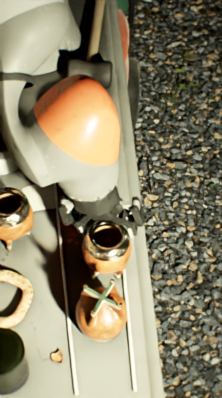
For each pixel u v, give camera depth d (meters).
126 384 1.224
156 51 2.804
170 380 2.004
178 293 2.181
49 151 1.000
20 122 1.029
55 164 1.009
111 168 1.077
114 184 1.125
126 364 1.246
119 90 1.633
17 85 1.023
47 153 1.002
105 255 1.251
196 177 2.437
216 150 2.511
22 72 1.017
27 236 1.394
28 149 1.004
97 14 1.740
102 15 1.753
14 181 1.472
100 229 1.315
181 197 2.390
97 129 0.989
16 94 1.029
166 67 2.738
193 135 2.544
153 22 2.900
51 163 1.009
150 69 2.737
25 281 1.316
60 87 1.007
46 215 1.425
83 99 0.983
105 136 1.004
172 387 1.995
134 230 1.263
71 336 1.268
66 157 1.001
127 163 1.508
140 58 2.775
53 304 1.310
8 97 1.012
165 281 2.197
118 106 1.603
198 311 2.136
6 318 1.271
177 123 2.579
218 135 2.550
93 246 1.253
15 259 1.363
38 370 1.234
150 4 2.967
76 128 0.982
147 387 1.222
